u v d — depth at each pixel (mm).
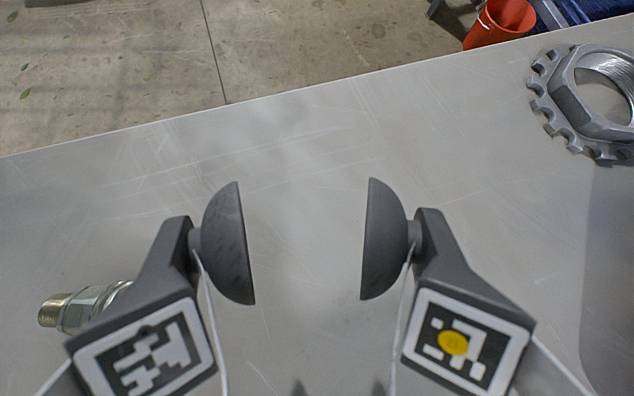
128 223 191
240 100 1063
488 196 213
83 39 1103
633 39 271
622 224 212
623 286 198
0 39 1080
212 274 67
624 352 185
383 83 238
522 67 252
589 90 249
